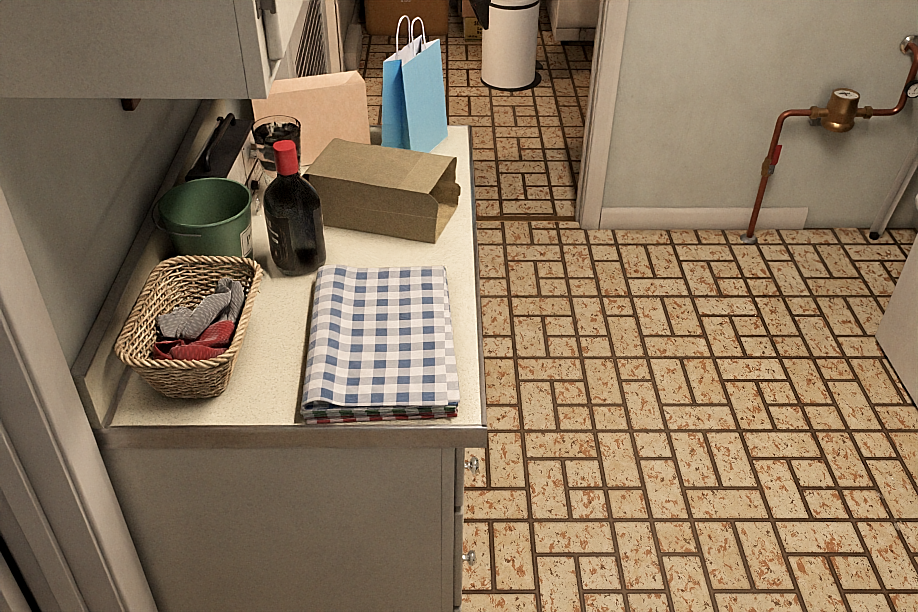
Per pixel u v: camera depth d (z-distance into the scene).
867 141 3.023
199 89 0.884
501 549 2.130
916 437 2.431
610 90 2.875
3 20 0.838
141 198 1.406
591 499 2.251
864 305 2.887
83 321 1.181
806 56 2.826
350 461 1.242
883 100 2.927
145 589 1.382
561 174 3.536
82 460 1.150
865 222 3.233
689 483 2.295
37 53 0.859
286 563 1.393
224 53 0.860
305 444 1.215
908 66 2.853
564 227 3.235
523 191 3.431
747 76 2.866
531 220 3.264
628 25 2.754
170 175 1.522
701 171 3.088
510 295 2.913
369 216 1.541
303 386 1.231
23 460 1.110
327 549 1.371
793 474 2.323
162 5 0.830
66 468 1.129
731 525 2.192
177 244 1.397
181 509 1.304
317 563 1.394
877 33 2.782
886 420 2.480
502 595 2.031
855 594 2.044
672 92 2.898
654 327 2.790
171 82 0.879
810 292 2.939
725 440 2.415
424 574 1.417
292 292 1.432
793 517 2.214
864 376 2.621
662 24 2.753
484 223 3.251
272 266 1.487
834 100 2.829
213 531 1.339
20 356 1.007
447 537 1.355
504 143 3.735
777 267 3.049
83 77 0.875
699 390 2.568
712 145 3.024
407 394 1.207
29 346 1.009
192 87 0.882
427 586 1.438
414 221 1.525
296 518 1.321
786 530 2.182
